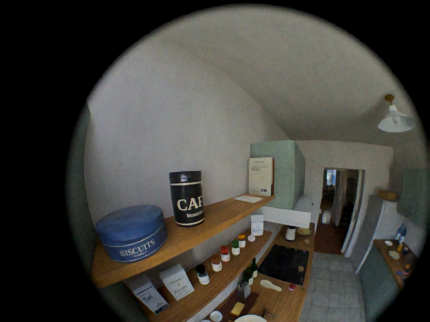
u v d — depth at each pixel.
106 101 0.092
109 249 0.087
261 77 0.529
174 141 0.353
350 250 1.701
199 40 0.196
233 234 0.728
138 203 0.258
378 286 0.464
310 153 2.044
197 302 0.253
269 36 0.203
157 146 0.299
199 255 0.483
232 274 0.424
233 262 0.506
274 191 0.775
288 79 0.518
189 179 0.286
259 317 0.433
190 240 0.241
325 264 1.749
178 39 0.149
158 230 0.189
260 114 0.936
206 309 0.464
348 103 0.577
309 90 0.591
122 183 0.207
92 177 0.115
